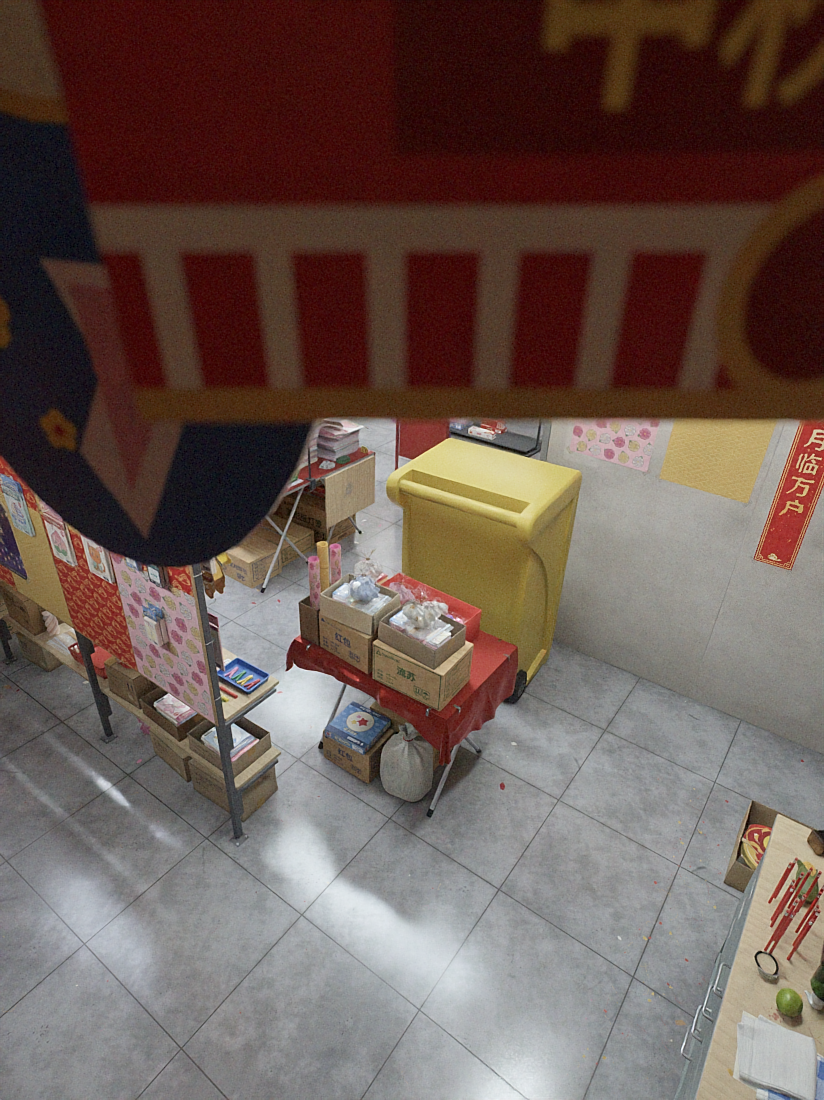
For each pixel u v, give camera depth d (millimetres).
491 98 112
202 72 110
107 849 2967
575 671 4132
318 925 2710
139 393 140
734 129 114
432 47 108
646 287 128
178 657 2594
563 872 2955
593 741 3636
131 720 3639
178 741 3129
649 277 127
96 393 267
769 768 3516
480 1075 2291
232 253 125
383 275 127
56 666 3969
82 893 2790
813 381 138
